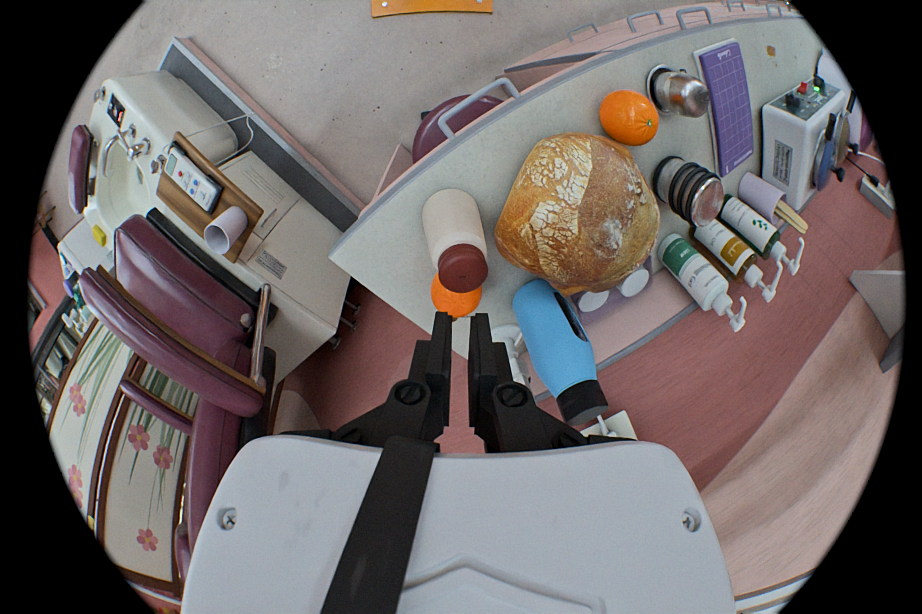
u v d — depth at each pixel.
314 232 0.863
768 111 0.143
